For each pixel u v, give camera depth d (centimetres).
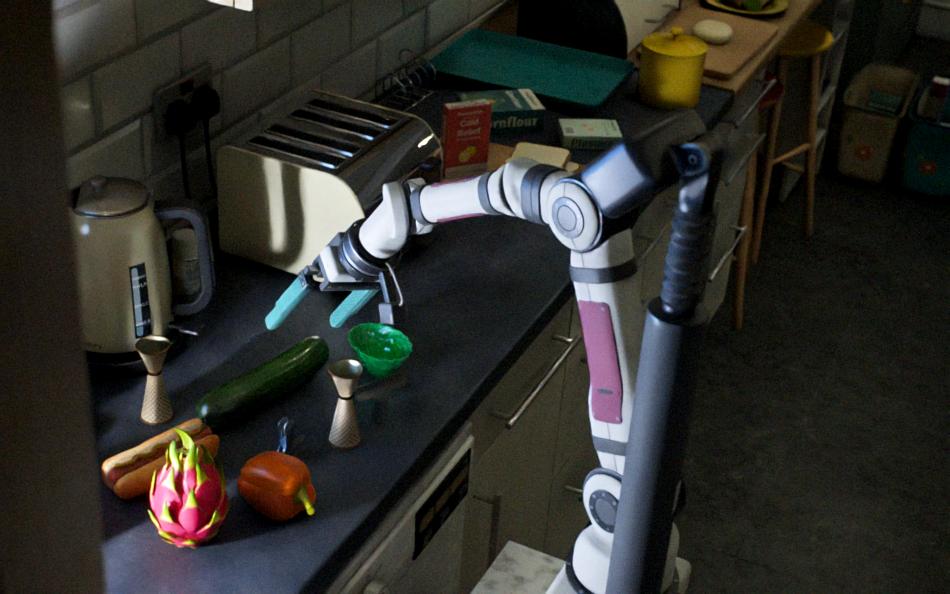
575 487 274.5
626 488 128.5
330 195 210.6
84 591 55.2
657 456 124.9
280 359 192.5
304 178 211.3
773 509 324.2
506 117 270.8
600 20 307.5
